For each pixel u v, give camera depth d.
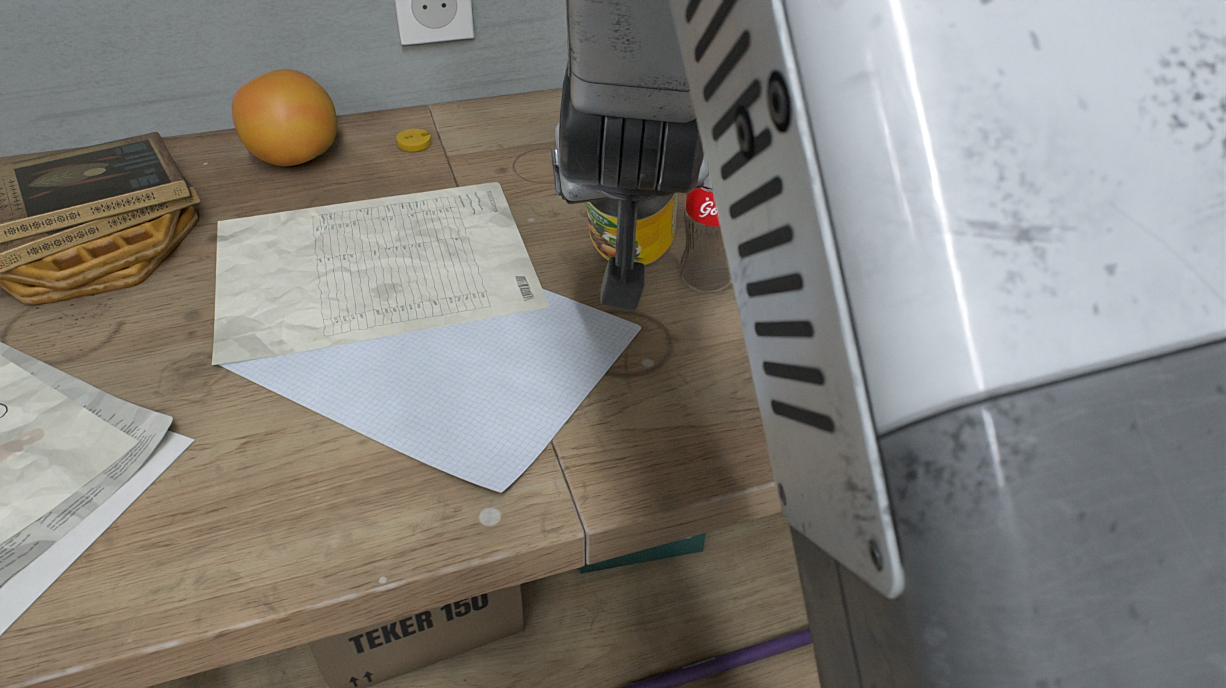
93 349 0.713
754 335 0.156
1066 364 0.104
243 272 0.793
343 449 0.643
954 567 0.106
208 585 0.556
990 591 0.104
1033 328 0.103
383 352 0.720
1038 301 0.104
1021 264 0.103
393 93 1.027
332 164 0.937
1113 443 0.104
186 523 0.590
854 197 0.107
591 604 1.313
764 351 0.152
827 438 0.127
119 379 0.689
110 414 0.658
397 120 1.014
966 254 0.103
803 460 0.142
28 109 0.909
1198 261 0.106
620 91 0.379
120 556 0.570
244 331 0.733
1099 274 0.104
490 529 0.595
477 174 0.932
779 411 0.150
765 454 0.653
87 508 0.595
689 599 1.325
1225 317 0.106
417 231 0.849
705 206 0.730
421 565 0.572
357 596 0.556
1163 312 0.105
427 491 0.617
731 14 0.127
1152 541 0.105
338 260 0.810
